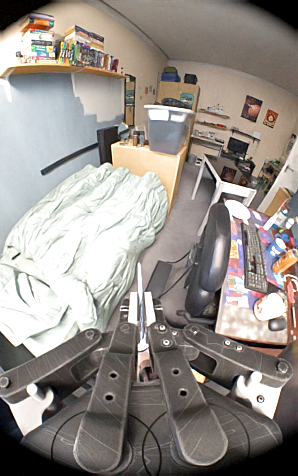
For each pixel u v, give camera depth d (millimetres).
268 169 2537
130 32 748
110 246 891
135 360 59
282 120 1850
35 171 909
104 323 749
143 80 1634
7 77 284
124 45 864
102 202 1164
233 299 481
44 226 890
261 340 356
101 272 777
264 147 2537
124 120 1632
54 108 775
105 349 54
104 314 768
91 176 1203
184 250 1529
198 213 1971
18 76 349
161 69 1886
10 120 506
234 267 582
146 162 1407
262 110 1954
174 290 1224
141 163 1436
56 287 568
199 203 2139
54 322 479
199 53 1307
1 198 688
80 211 969
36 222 833
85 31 371
